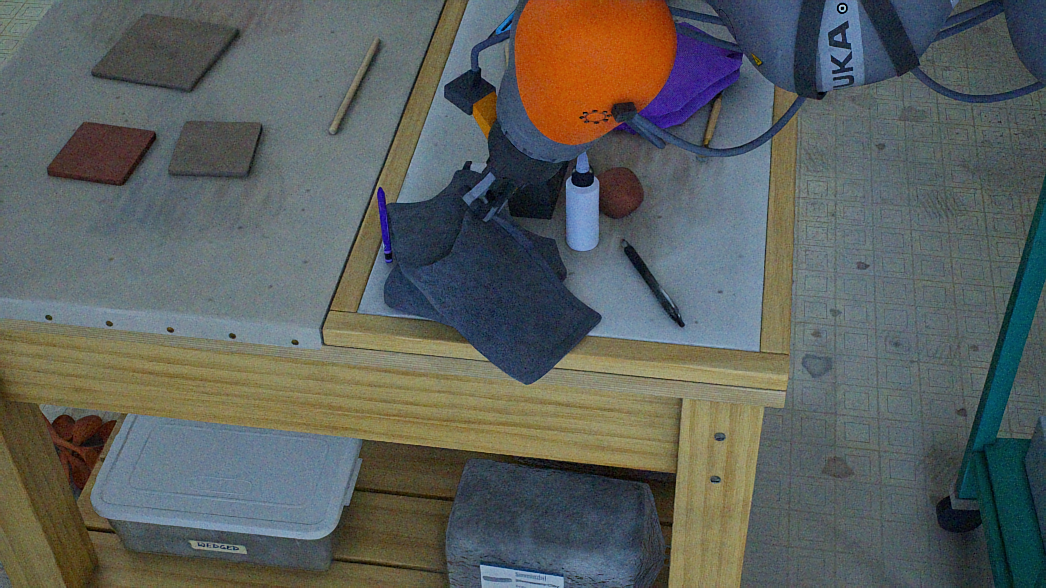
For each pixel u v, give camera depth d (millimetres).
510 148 1264
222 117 1692
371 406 1559
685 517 1562
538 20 1112
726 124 1658
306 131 1668
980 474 2047
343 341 1429
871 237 2744
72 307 1459
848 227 2768
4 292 1473
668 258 1487
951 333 2546
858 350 2520
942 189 2847
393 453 2095
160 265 1498
